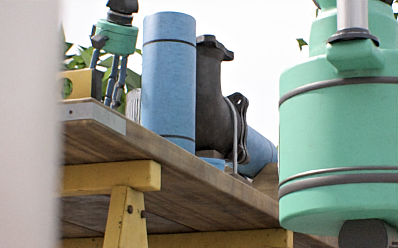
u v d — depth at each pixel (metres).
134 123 1.998
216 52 2.757
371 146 1.870
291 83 1.983
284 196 1.974
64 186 2.138
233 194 2.490
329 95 1.911
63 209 2.658
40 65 0.204
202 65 2.731
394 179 1.858
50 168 0.207
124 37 2.583
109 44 2.580
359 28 1.842
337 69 1.897
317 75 1.932
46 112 0.206
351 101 1.892
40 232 0.201
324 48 2.027
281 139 2.012
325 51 2.024
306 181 1.912
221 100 2.776
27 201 0.195
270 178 3.157
